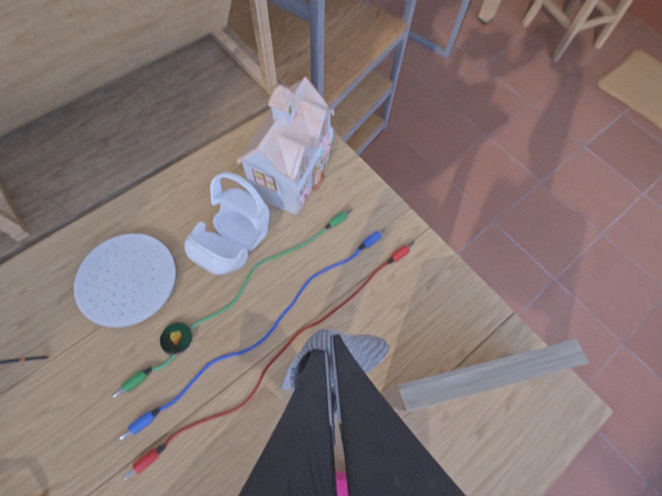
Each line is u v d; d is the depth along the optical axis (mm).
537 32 1846
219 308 447
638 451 1134
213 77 588
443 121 1604
